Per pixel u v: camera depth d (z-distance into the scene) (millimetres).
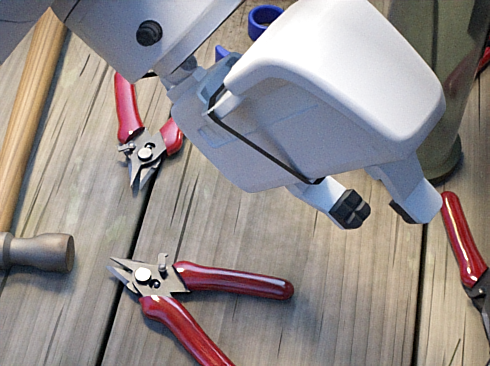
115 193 617
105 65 683
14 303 577
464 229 573
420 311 563
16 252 573
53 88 673
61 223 607
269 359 546
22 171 614
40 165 634
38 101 640
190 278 564
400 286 567
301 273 576
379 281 570
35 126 634
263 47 349
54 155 638
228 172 512
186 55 391
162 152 621
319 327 556
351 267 577
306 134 391
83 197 617
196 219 602
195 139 501
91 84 673
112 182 622
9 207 594
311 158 410
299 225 595
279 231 594
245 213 603
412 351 547
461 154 621
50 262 569
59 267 571
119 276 575
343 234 590
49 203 616
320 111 361
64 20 399
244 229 596
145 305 557
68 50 694
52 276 585
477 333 547
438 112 344
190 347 543
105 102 662
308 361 544
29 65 654
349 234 590
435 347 544
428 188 405
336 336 552
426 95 339
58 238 569
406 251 581
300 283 572
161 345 555
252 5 711
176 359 550
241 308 565
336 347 548
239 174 501
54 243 567
